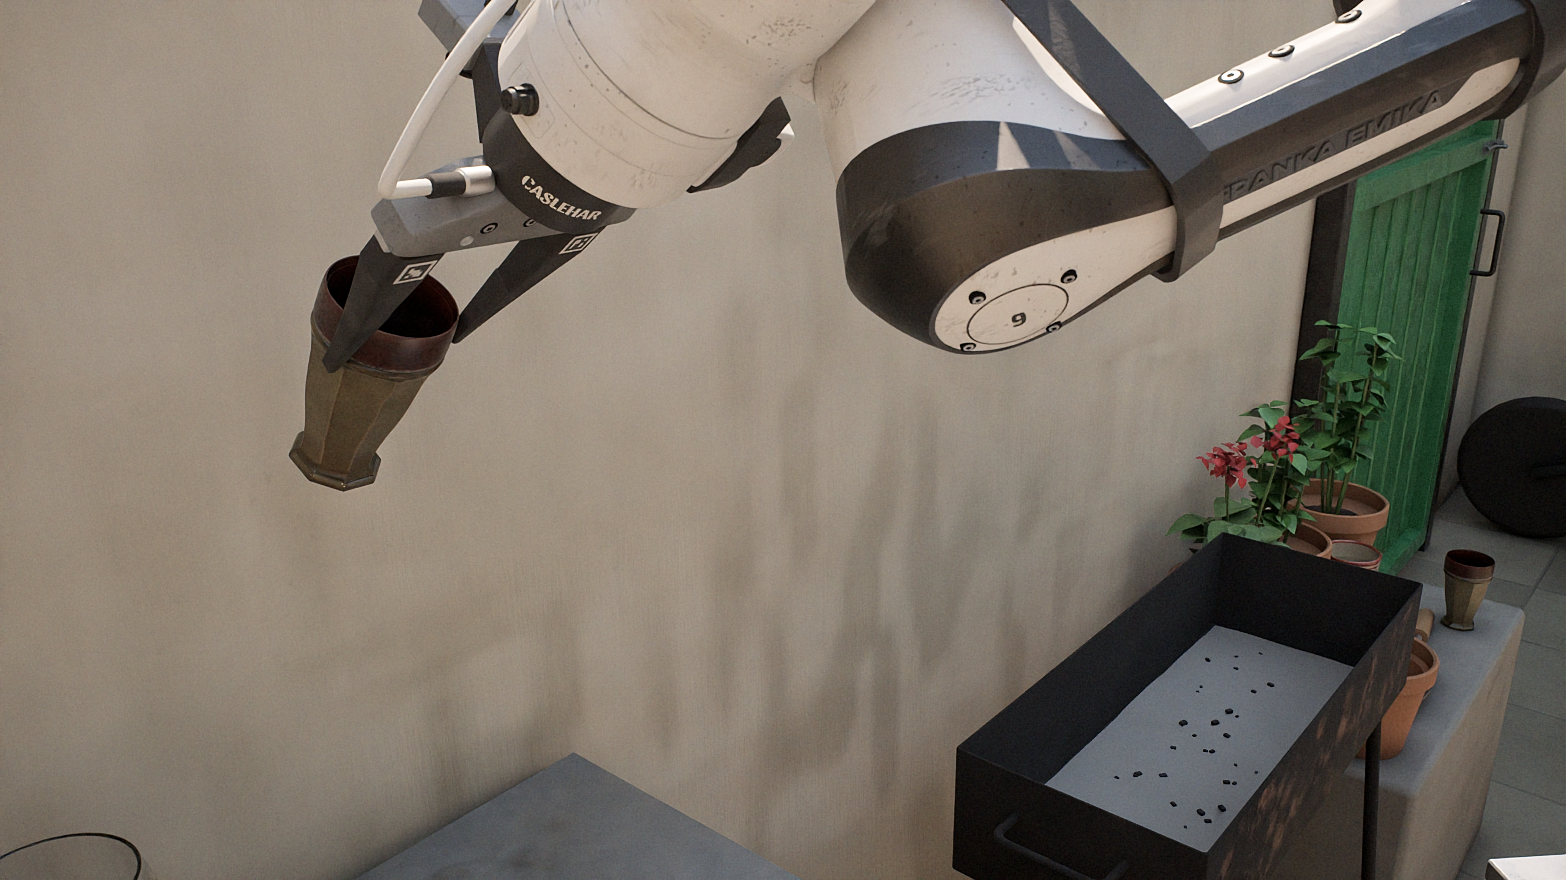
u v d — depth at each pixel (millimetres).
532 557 876
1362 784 1517
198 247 650
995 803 1066
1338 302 2077
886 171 397
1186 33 1515
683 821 840
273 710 742
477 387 808
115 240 618
